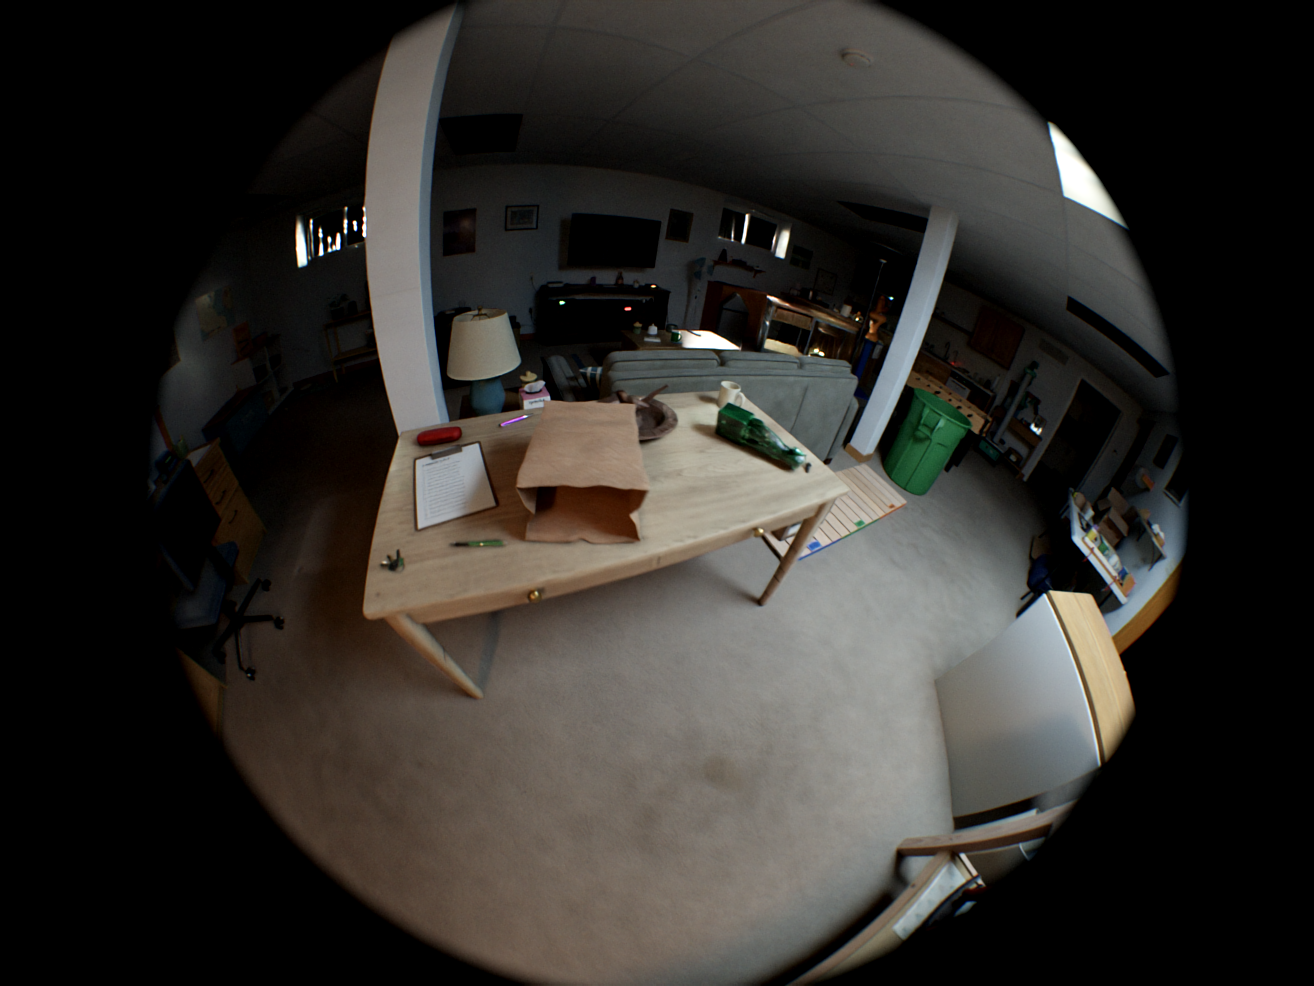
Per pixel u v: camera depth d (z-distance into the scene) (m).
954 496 2.614
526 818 0.669
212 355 1.013
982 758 0.655
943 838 0.430
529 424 1.065
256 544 0.981
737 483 0.978
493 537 0.696
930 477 2.348
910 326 1.991
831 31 0.296
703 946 0.337
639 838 0.683
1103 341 1.153
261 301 1.607
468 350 1.007
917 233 2.304
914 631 1.429
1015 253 1.250
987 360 3.776
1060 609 0.622
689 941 0.357
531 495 0.685
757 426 1.068
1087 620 0.562
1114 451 1.859
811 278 5.196
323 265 1.967
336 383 2.671
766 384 1.688
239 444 1.422
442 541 0.655
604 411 0.871
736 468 1.036
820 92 0.707
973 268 2.332
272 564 1.000
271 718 0.478
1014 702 0.652
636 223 3.287
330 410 2.232
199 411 0.937
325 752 0.536
